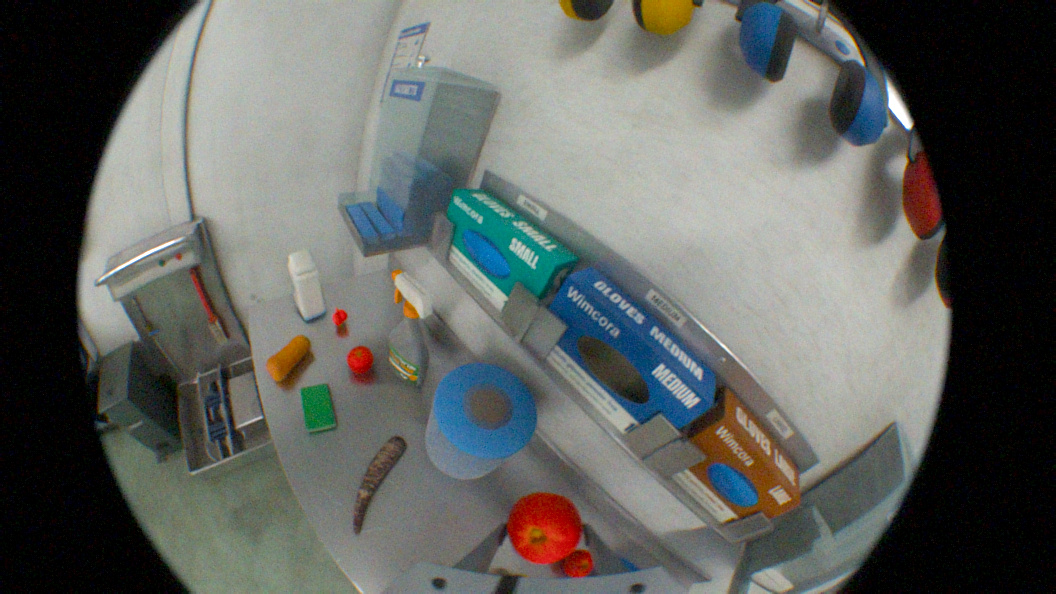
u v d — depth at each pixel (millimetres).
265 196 647
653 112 228
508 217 362
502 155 397
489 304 392
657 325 283
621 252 316
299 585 348
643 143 252
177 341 475
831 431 133
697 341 264
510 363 529
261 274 809
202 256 471
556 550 130
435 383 583
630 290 311
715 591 244
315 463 335
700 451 217
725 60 139
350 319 615
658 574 55
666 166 244
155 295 321
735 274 224
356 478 354
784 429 186
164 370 412
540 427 524
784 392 195
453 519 366
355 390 486
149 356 329
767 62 76
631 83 229
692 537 306
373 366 549
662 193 258
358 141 808
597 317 279
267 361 381
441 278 620
